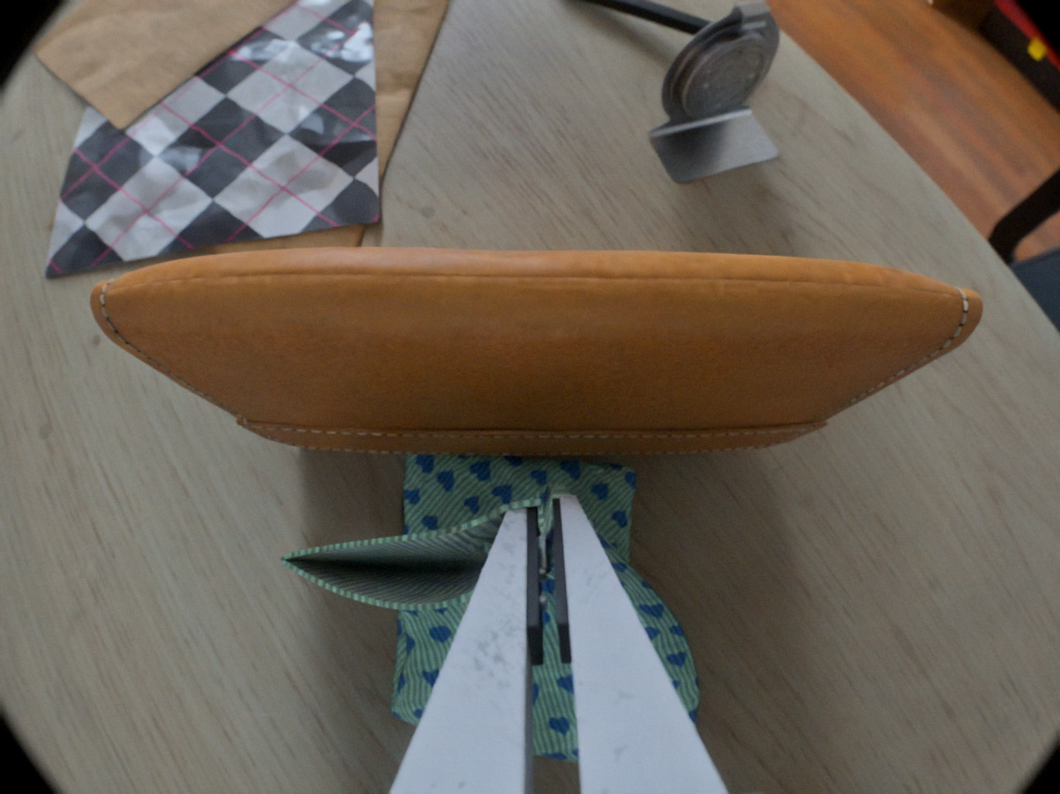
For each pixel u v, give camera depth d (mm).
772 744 185
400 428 164
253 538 199
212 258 104
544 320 104
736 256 110
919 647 197
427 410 146
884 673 194
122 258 230
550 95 270
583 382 126
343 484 207
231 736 178
